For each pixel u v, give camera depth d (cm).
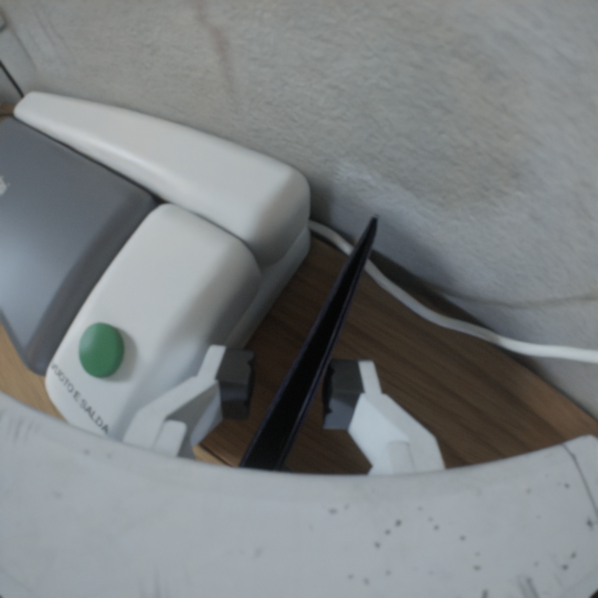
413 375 15.7
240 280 10.3
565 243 7.9
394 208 13.4
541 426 13.9
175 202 11.9
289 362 16.2
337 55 7.6
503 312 14.4
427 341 16.2
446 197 10.6
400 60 6.7
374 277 17.1
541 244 8.9
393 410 7.1
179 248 9.9
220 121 14.6
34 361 9.0
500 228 9.9
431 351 16.1
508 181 7.9
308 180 15.5
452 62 5.7
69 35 11.0
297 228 12.5
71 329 9.3
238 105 12.6
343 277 9.5
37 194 11.6
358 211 15.4
